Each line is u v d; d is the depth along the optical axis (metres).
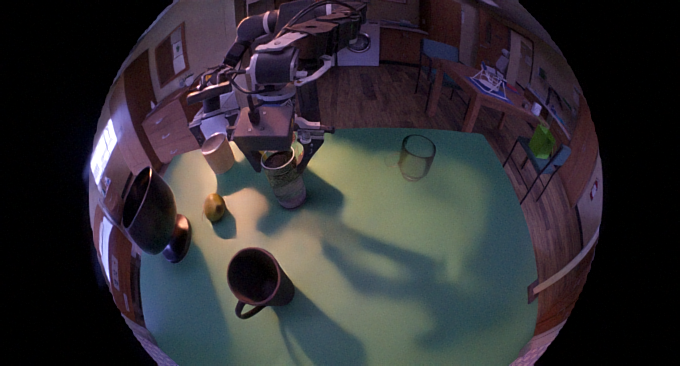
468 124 1.250
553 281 0.168
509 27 1.445
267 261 0.297
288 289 0.287
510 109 1.062
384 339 0.278
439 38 2.471
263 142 0.214
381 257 0.378
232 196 0.471
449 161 0.525
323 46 0.248
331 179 0.494
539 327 0.349
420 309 0.308
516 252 0.343
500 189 0.462
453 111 2.150
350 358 0.255
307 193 0.472
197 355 0.190
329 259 0.379
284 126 0.211
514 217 0.404
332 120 1.975
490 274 0.326
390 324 0.296
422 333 0.276
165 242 0.277
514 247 0.353
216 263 0.362
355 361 0.251
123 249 0.571
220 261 0.366
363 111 2.067
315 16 0.387
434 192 0.464
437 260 0.365
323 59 0.269
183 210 0.445
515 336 0.189
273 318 0.303
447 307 0.302
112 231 0.430
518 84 4.299
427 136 0.589
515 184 1.458
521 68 3.590
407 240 0.397
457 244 0.382
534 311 0.209
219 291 0.323
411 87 2.492
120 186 1.365
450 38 2.402
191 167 0.549
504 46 2.132
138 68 0.532
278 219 0.432
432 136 0.589
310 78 0.244
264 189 0.482
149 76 0.933
